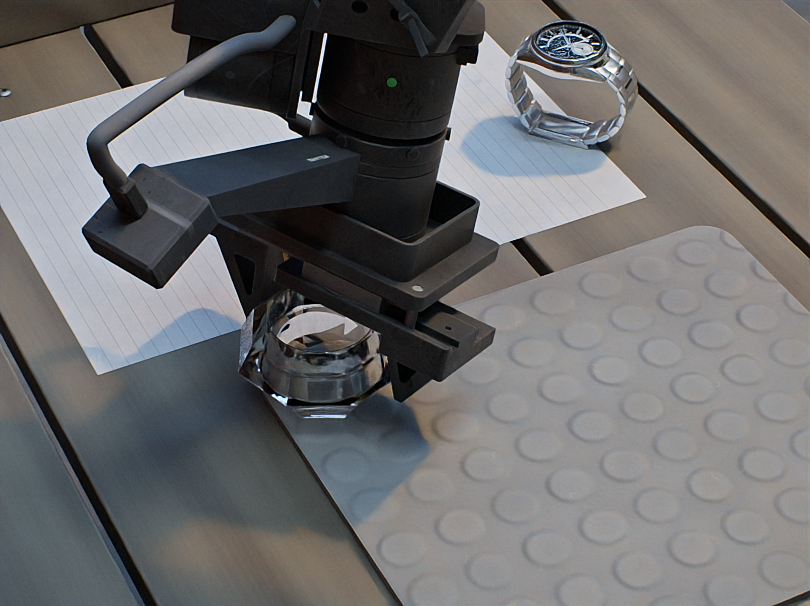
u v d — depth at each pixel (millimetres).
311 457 864
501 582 811
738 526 835
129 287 956
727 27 1132
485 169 1029
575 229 992
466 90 1083
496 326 930
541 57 1007
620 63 1018
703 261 967
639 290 950
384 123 806
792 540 829
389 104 801
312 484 858
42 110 1067
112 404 895
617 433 876
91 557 825
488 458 864
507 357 914
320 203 804
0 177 1022
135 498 851
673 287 952
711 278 957
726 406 890
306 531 837
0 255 974
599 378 903
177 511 845
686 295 948
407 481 853
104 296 951
